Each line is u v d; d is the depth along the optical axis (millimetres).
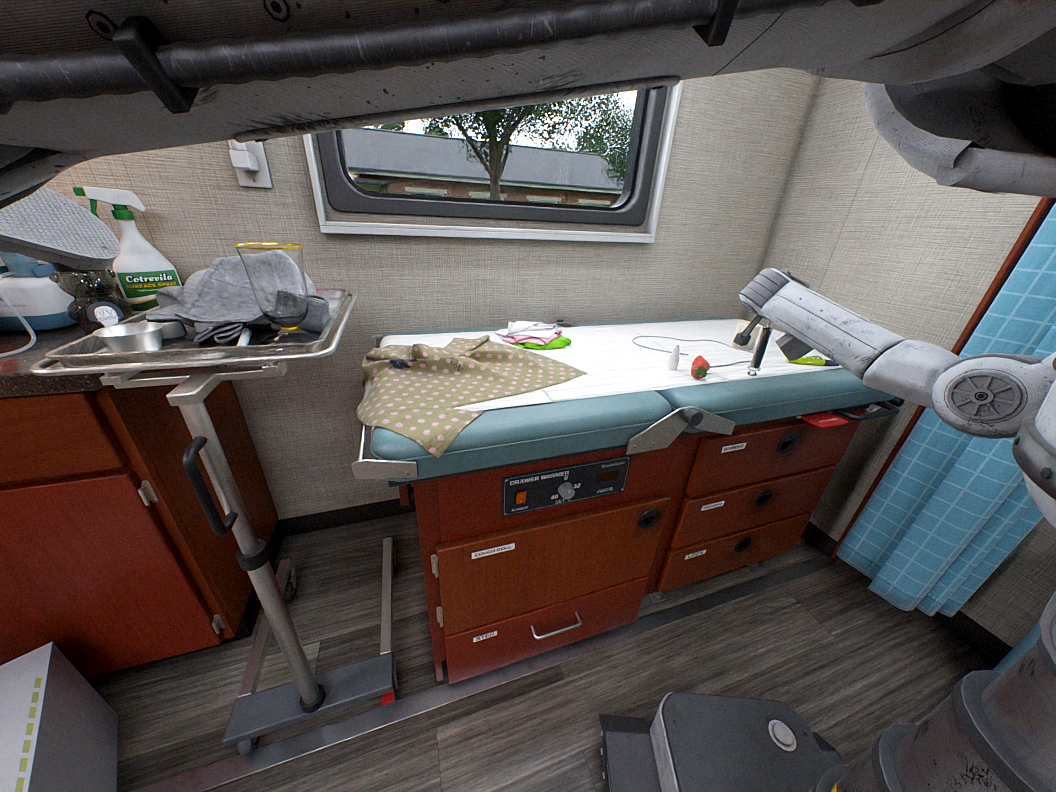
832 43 101
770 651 1082
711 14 74
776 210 1443
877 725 931
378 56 71
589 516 837
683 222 1336
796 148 1353
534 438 659
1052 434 222
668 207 1292
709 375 894
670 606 1194
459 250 1132
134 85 69
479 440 625
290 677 965
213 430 509
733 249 1458
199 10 66
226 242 944
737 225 1416
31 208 326
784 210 1426
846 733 914
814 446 1015
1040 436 231
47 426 616
